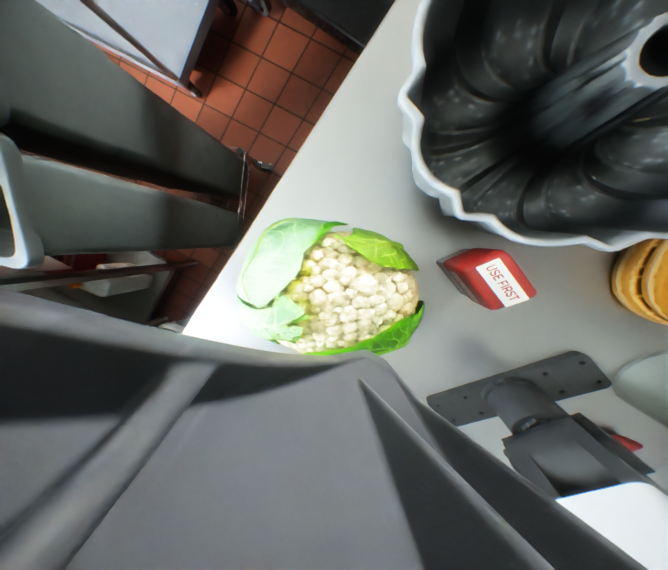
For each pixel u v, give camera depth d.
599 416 0.288
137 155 0.527
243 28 0.898
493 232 0.182
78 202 0.440
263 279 0.157
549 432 0.192
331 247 0.172
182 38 0.822
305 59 0.900
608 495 0.145
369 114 0.218
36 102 0.354
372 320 0.162
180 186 0.867
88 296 1.278
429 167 0.215
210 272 1.316
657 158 0.189
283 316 0.153
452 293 0.264
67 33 0.364
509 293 0.181
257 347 0.340
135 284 1.073
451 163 0.216
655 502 0.132
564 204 0.214
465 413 0.308
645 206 0.178
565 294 0.245
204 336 0.350
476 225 0.194
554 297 0.247
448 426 0.053
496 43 0.180
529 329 0.264
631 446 0.271
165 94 1.027
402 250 0.186
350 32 0.709
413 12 0.188
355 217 0.252
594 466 0.162
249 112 0.997
